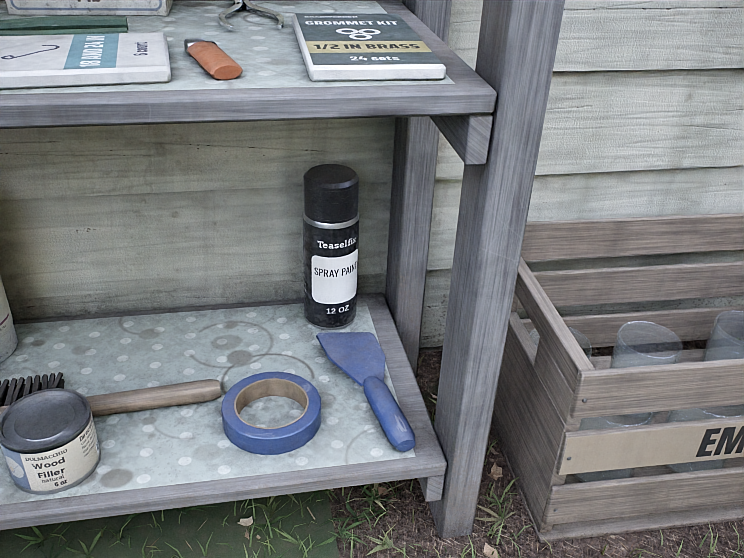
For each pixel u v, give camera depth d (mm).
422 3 717
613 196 977
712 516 811
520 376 812
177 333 877
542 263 1019
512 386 841
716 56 886
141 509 667
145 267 893
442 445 739
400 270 887
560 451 711
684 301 1104
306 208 821
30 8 640
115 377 804
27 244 850
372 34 584
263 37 608
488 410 684
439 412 741
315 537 773
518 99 516
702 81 910
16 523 646
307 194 808
